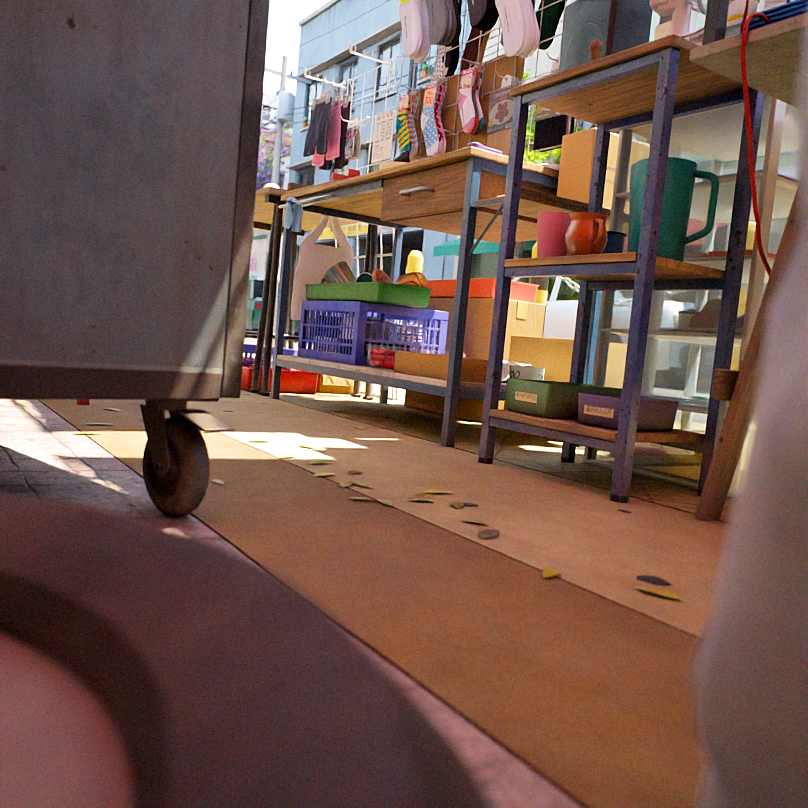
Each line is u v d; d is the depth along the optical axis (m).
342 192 2.401
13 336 0.782
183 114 0.891
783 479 0.175
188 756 0.168
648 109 1.650
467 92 2.536
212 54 0.910
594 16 1.608
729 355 1.495
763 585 0.186
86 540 0.292
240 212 0.962
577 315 1.814
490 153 1.868
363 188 2.293
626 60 1.394
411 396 2.969
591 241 1.492
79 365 0.836
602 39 1.584
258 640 0.212
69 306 0.820
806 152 0.195
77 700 0.228
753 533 0.193
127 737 0.204
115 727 0.216
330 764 0.151
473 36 2.653
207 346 0.952
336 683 0.185
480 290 2.659
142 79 0.850
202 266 0.933
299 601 0.237
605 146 1.775
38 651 0.260
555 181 2.002
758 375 1.226
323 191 2.495
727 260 1.490
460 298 1.878
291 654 0.201
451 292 2.803
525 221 2.001
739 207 1.473
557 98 1.634
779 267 1.179
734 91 1.493
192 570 0.262
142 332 0.886
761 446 0.192
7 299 0.774
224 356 0.971
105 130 0.826
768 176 1.493
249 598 0.239
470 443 2.022
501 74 2.501
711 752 0.209
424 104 2.742
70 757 0.197
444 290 2.840
